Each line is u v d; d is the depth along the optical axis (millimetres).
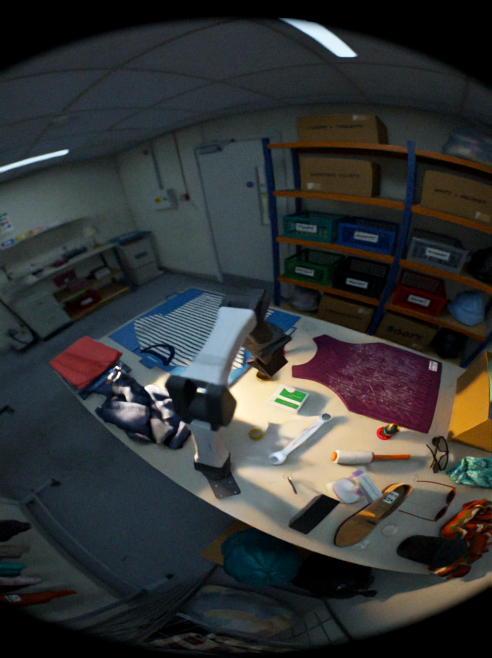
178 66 279
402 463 527
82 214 2521
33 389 1941
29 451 1376
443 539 196
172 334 1107
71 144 1168
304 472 571
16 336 2371
